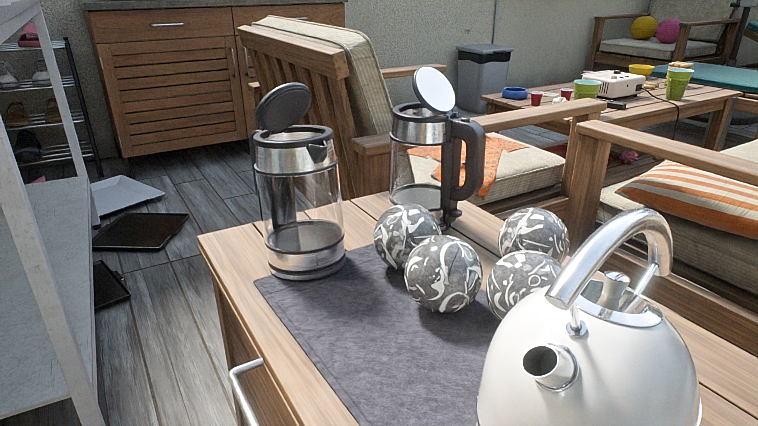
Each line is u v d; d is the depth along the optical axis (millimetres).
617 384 339
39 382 923
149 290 1594
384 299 680
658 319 371
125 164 2425
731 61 3352
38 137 2557
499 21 3786
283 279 725
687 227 1117
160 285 1620
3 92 2180
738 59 4084
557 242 683
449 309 615
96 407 907
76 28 2469
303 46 1114
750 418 502
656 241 416
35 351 1000
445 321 636
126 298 1533
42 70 2286
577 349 354
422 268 606
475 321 636
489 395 408
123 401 1179
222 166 2625
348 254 790
